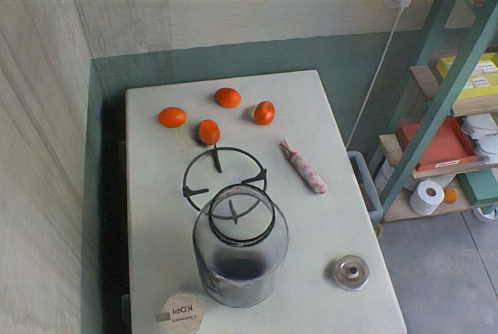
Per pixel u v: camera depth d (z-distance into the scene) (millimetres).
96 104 1130
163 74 1208
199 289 839
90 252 887
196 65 1201
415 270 1753
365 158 1772
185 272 857
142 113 1080
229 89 1066
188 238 898
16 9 613
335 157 1021
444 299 1684
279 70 1271
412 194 1758
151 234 900
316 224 923
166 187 964
